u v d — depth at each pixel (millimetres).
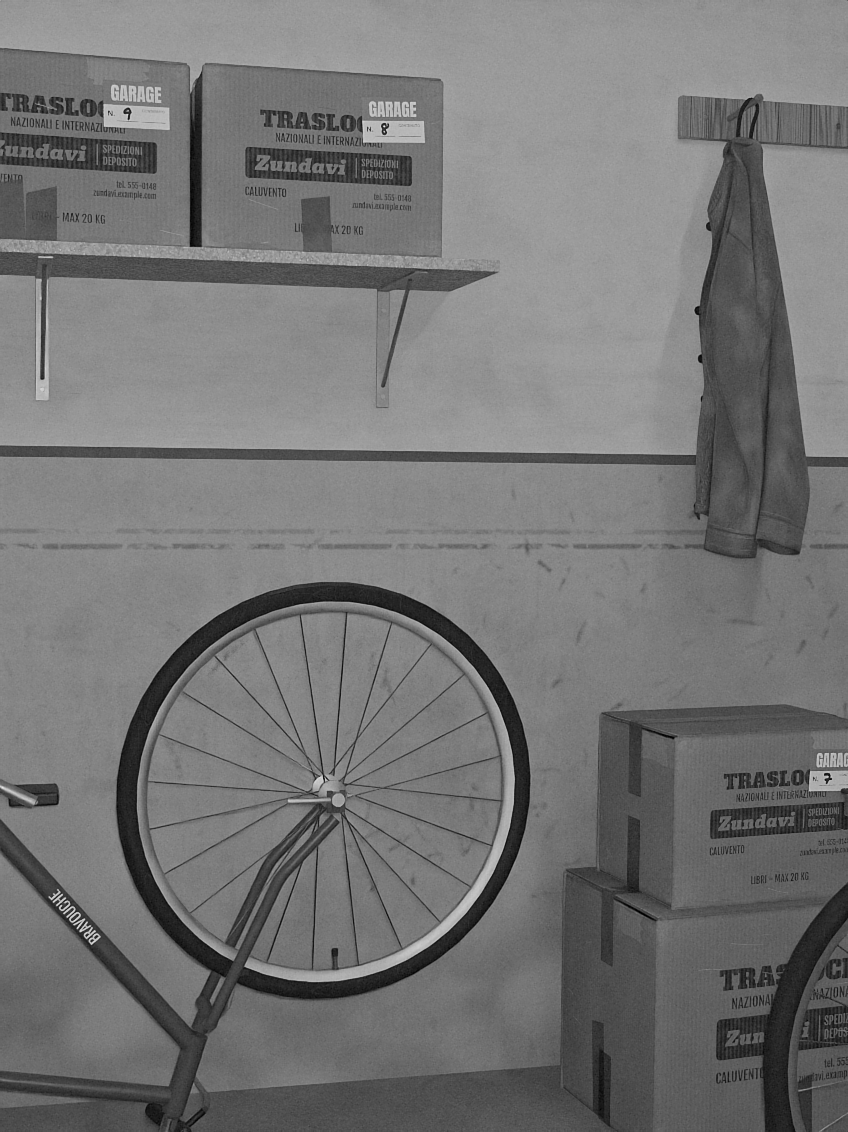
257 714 3152
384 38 3140
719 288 3131
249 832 3161
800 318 3371
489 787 3269
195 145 2883
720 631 3366
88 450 3052
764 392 3181
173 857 3129
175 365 3081
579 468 3277
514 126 3209
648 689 3337
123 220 2738
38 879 2663
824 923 2333
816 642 3418
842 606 3427
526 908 3301
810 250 3368
